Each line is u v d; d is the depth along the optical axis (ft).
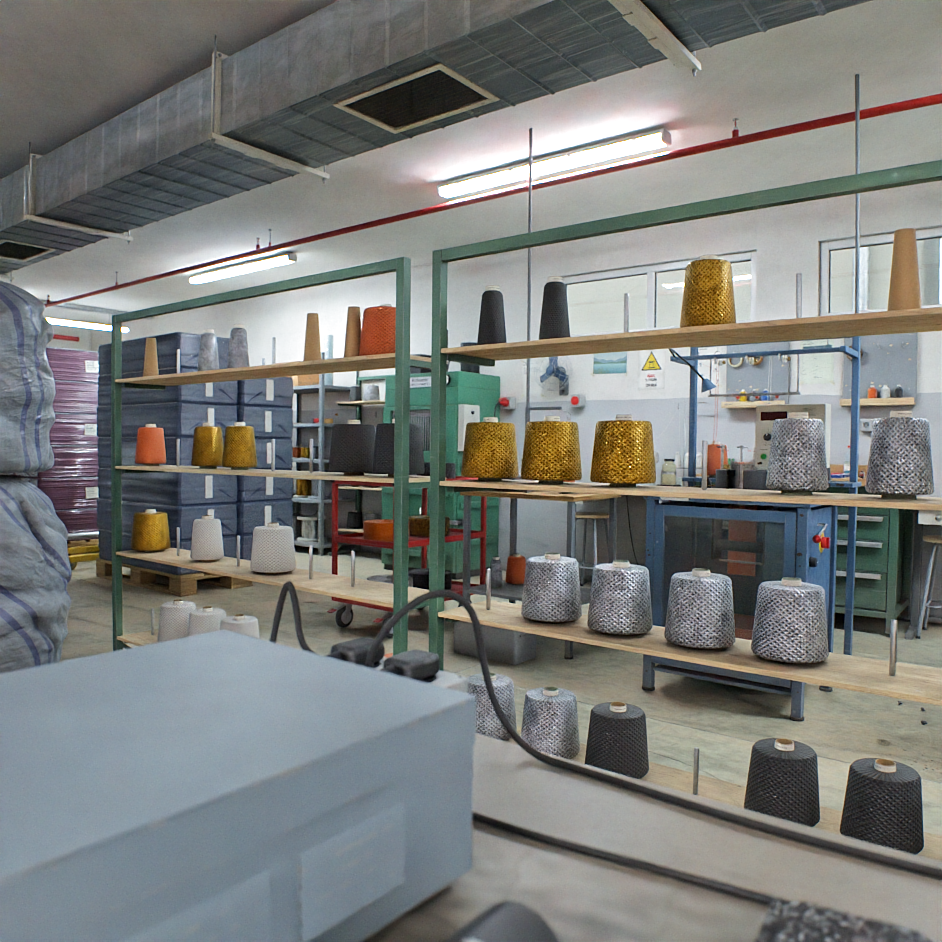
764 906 1.488
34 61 10.606
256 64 9.706
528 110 12.305
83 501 23.074
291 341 26.934
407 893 1.428
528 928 1.173
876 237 15.706
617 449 5.819
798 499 4.882
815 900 1.505
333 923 1.275
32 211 13.698
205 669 1.723
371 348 7.491
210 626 9.359
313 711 1.463
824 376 16.271
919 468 4.658
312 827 1.241
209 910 1.086
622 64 8.185
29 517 10.891
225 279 25.278
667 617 5.670
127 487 18.465
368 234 19.786
